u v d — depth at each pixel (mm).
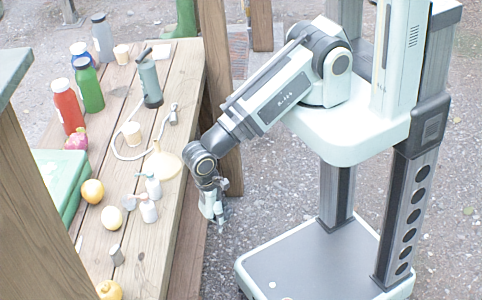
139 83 2052
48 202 717
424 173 1542
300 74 1283
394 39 1155
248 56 3632
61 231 756
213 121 2465
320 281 1945
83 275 830
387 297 1873
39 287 673
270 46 3627
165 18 4205
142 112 1907
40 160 1603
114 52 2133
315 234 2117
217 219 1422
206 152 1295
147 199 1455
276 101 1291
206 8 1982
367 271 1960
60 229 752
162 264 1390
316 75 1309
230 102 1273
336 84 1307
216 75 2183
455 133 2902
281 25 3934
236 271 2027
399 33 1143
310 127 1327
